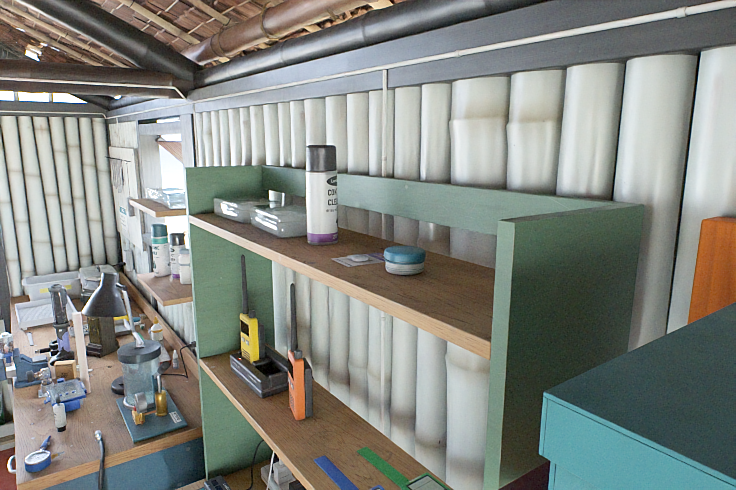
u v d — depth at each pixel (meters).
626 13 0.533
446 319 0.507
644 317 0.574
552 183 0.667
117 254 3.467
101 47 2.599
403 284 0.628
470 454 0.835
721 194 0.491
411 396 0.964
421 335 0.897
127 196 2.893
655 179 0.545
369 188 0.899
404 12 0.845
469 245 0.774
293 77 1.146
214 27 1.748
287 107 1.231
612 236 0.501
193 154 1.837
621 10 0.537
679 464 0.189
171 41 2.065
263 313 1.344
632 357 0.272
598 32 0.560
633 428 0.205
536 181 0.669
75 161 3.225
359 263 0.729
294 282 1.322
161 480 1.684
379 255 0.782
